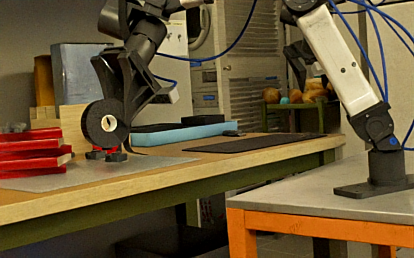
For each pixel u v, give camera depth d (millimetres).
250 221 1003
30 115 1406
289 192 1050
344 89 1001
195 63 4727
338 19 2708
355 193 955
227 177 1159
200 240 1682
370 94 989
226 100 3237
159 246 1688
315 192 1033
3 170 1014
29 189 884
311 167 1370
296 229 948
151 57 1037
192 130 1524
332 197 980
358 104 992
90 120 960
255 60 3476
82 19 1583
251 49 3456
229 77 3264
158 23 1056
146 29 1040
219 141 1447
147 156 1233
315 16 993
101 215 942
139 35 1032
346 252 2939
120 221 1667
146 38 1031
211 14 4560
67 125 1322
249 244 1022
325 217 917
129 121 993
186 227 1721
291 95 3252
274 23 3703
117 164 1111
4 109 1419
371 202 922
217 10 3189
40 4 1492
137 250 1494
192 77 4755
